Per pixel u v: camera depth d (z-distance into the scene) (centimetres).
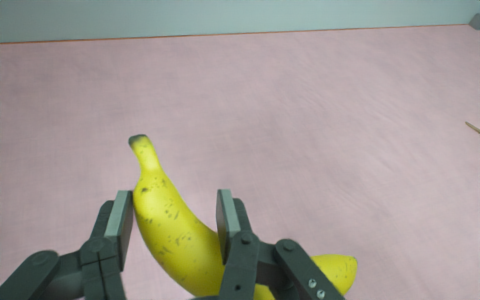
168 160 44.5
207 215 40.1
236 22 67.1
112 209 14.7
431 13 86.0
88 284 10.3
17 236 34.5
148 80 54.4
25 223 35.6
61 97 48.5
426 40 83.1
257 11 66.8
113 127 46.5
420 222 45.2
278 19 70.2
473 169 54.2
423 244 42.9
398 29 84.4
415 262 41.0
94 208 38.1
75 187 39.4
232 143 48.6
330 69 66.4
